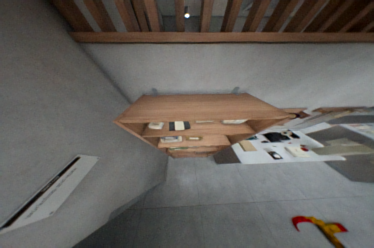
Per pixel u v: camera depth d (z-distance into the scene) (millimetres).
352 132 1286
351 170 1309
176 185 1291
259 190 1236
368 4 266
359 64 414
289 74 447
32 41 210
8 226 170
